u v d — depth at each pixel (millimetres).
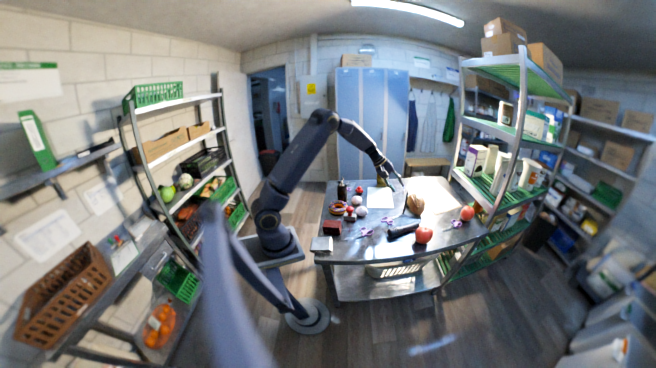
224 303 55
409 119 2374
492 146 883
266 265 396
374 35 1898
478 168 897
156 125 675
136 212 411
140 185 490
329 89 2267
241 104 2091
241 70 2031
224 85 1544
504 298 569
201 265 74
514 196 635
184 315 343
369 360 472
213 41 1095
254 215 378
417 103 2338
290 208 2182
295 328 686
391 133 2076
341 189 887
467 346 362
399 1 896
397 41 1894
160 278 440
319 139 430
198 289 620
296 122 2462
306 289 1090
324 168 2781
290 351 505
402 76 1770
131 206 375
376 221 777
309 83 2111
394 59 2060
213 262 84
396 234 653
